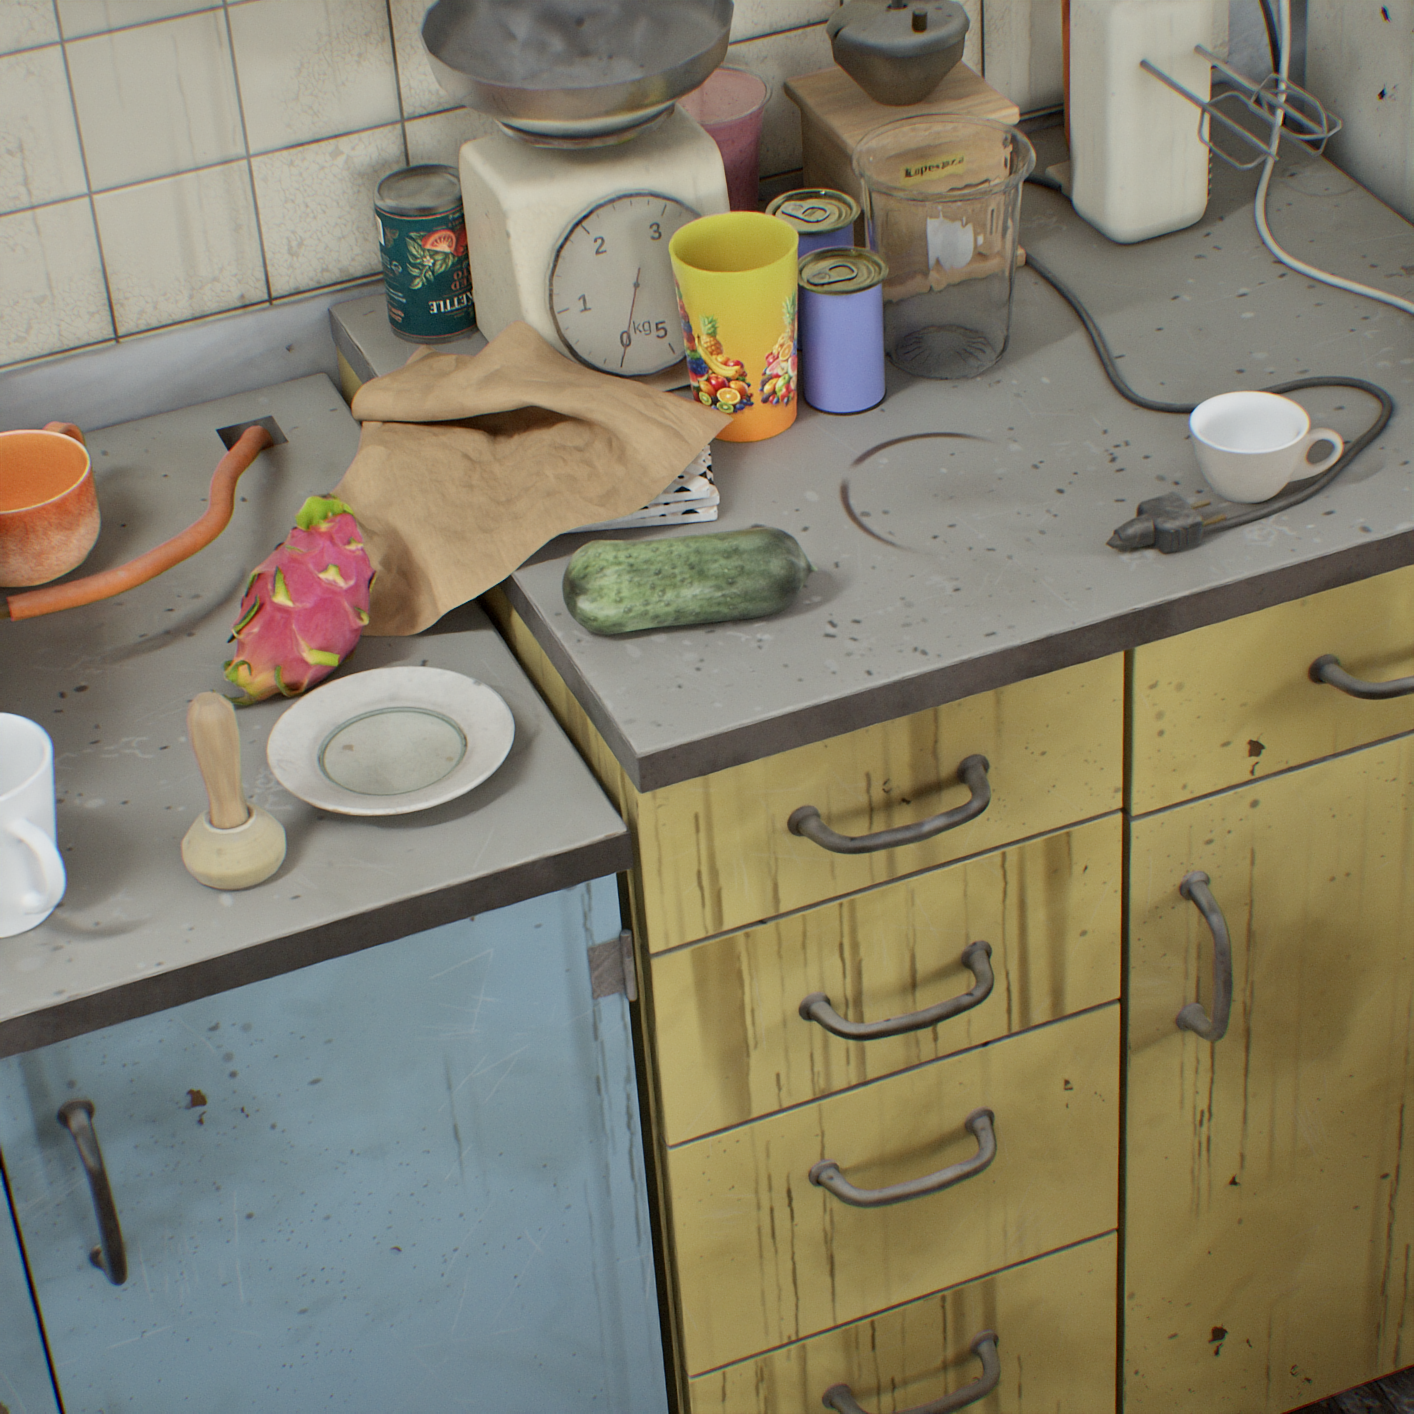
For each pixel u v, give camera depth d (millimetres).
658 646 2013
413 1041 2005
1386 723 2176
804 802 2023
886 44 2249
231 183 2297
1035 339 2274
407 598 2139
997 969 2159
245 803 1929
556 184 2177
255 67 2259
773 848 2033
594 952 2020
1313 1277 2445
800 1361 2282
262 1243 2042
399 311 2313
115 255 2292
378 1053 1999
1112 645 2022
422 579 2113
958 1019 2169
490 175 2190
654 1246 2226
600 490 2104
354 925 1915
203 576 2196
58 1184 1959
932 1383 2346
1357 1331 2498
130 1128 1957
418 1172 2061
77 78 2216
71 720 2076
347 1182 2043
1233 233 2374
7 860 1873
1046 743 2073
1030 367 2245
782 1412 2302
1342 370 2217
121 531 2246
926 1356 2328
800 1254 2227
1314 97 2489
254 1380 2099
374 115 2311
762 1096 2138
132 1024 1919
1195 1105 2299
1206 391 2206
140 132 2252
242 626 2055
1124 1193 2323
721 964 2066
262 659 2052
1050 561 2059
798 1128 2165
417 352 2262
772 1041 2116
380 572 2152
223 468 2209
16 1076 1907
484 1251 2116
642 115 2133
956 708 2030
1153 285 2322
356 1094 2009
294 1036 1968
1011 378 2235
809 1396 2304
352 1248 2073
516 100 2105
